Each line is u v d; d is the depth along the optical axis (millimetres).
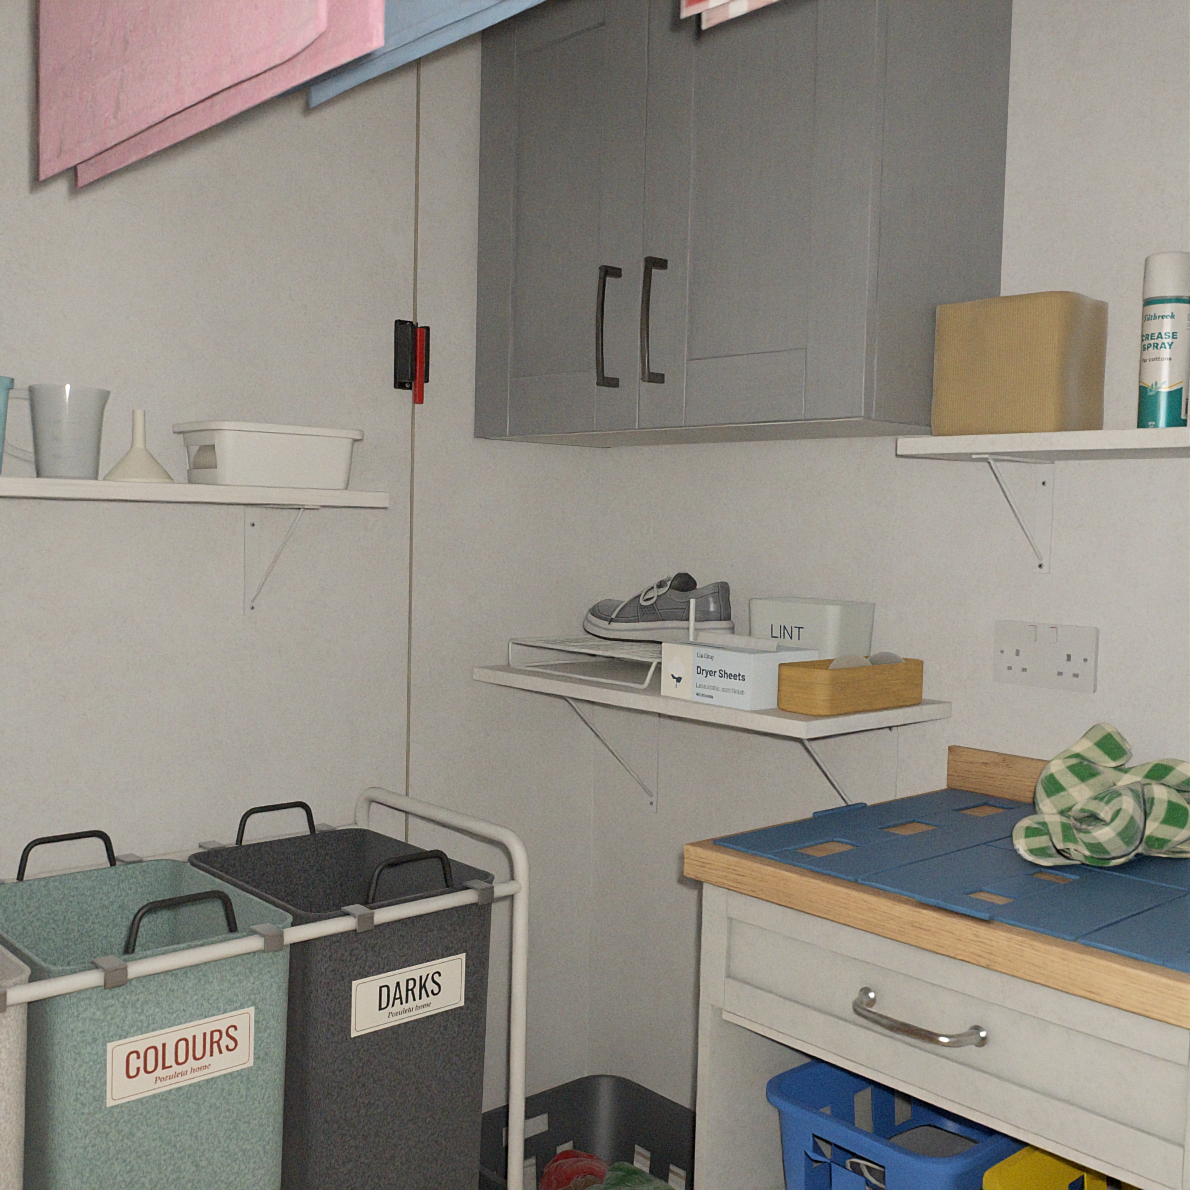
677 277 1812
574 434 2020
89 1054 1362
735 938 1468
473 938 1696
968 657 1822
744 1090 1541
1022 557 1757
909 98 1606
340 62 814
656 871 2299
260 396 1922
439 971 1662
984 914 1205
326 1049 1560
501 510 2237
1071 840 1365
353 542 2044
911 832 1556
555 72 2014
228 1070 1472
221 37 865
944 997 1265
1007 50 1747
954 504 1834
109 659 1794
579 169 1977
